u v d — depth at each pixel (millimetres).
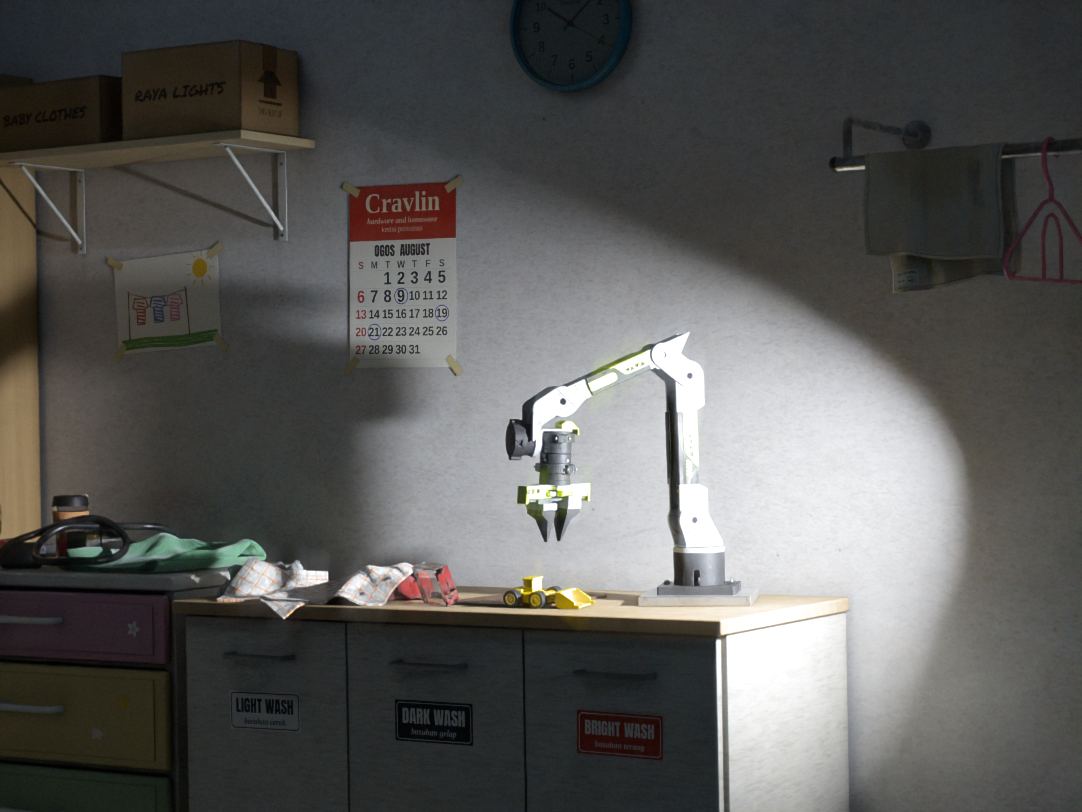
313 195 5063
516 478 4796
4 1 5536
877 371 4374
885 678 4372
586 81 4656
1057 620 4196
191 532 5252
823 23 4425
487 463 4833
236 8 5169
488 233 4826
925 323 4323
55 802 4843
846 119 4072
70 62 5428
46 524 5483
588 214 4700
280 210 5105
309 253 5070
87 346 5410
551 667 4159
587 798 4123
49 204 5325
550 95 4744
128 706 4736
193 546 5072
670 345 4297
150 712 4705
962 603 4290
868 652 4389
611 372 4264
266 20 5125
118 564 4921
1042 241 3856
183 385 5260
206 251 5219
